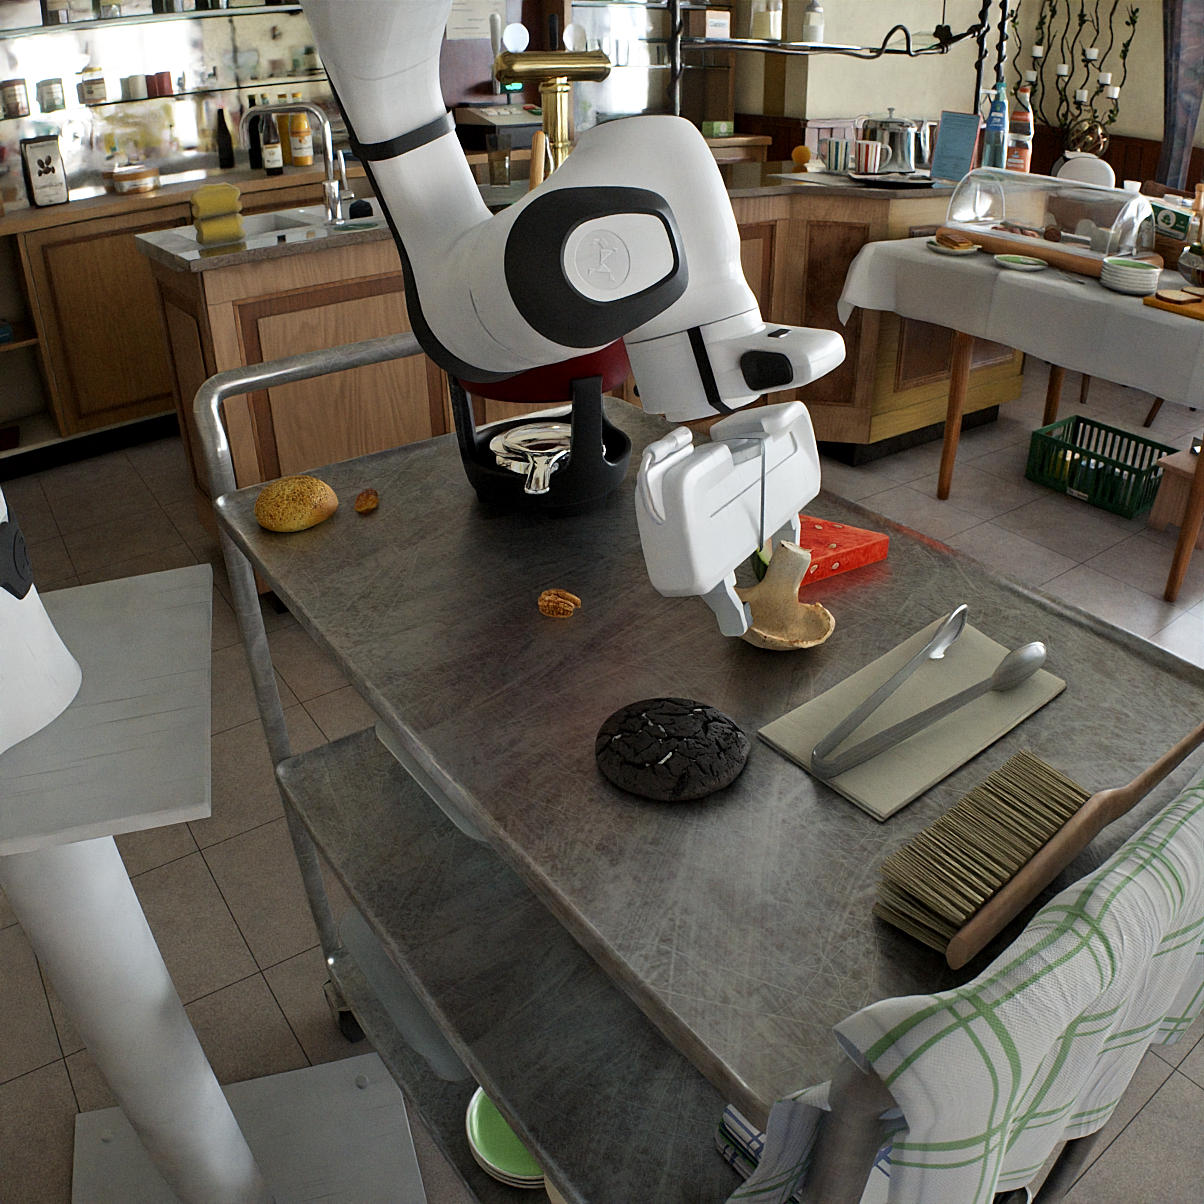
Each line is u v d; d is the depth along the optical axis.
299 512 0.840
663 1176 0.665
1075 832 0.469
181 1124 0.890
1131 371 2.158
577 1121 0.707
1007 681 0.607
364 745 1.110
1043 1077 0.341
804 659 0.668
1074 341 2.261
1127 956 0.311
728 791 0.553
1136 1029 0.381
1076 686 0.632
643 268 0.527
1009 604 0.727
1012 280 2.354
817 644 0.684
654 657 0.673
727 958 0.450
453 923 0.882
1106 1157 1.157
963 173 2.872
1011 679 0.608
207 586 0.818
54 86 3.009
